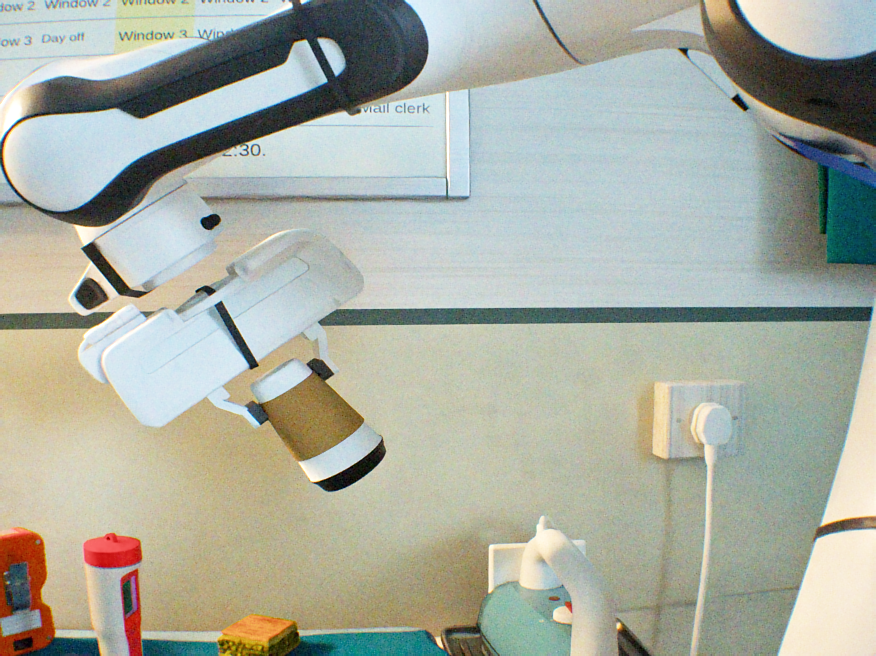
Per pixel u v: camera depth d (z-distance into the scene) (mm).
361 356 857
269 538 858
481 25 402
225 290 616
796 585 934
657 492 904
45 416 823
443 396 870
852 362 924
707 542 860
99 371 613
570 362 883
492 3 396
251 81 412
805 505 928
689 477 907
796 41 287
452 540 880
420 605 881
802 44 286
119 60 492
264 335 641
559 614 699
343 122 830
